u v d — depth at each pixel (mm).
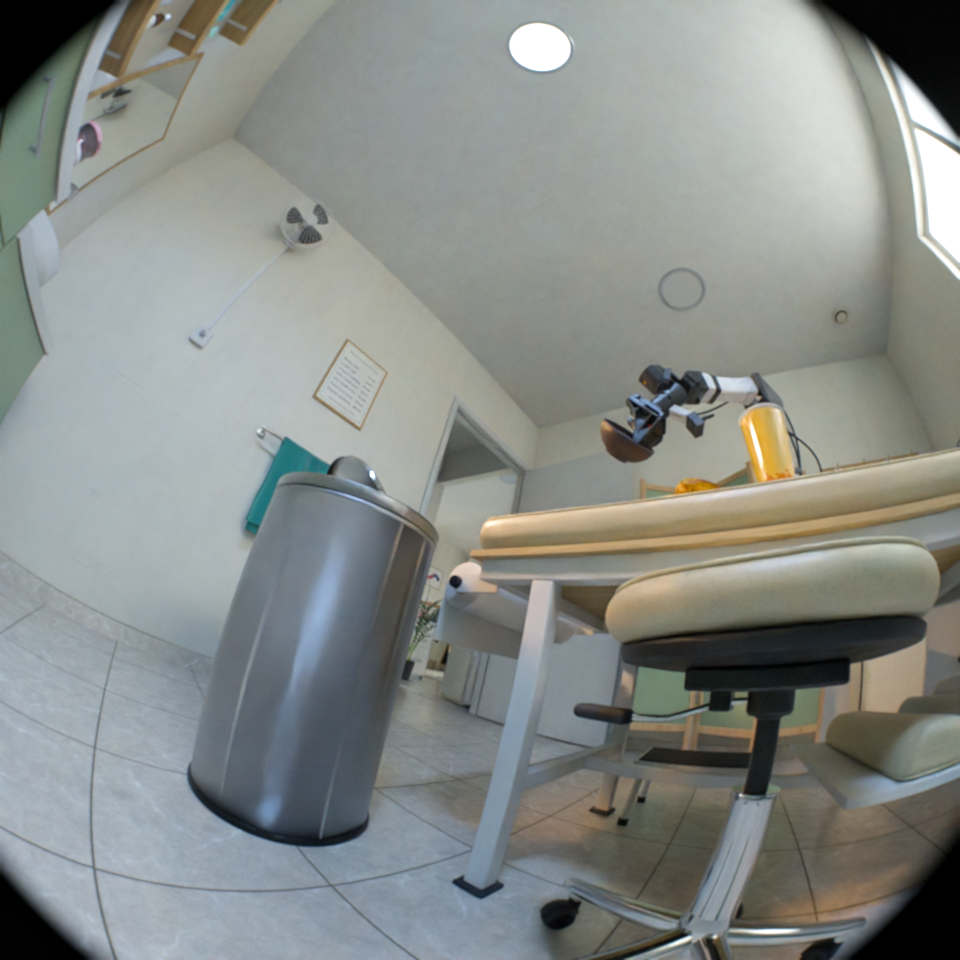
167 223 1054
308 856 335
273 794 380
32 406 658
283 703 448
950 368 612
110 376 940
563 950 188
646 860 427
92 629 788
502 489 5580
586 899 251
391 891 305
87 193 542
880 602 119
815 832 303
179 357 1184
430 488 2235
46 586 665
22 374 468
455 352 2644
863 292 1142
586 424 3104
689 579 229
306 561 546
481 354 2780
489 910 289
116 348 952
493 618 814
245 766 388
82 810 139
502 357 2760
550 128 1183
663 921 153
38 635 448
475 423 2705
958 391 583
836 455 1532
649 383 771
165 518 1109
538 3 529
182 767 418
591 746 1655
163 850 185
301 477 621
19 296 296
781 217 1112
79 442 838
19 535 599
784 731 1009
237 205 1348
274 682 457
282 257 1589
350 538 580
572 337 2418
